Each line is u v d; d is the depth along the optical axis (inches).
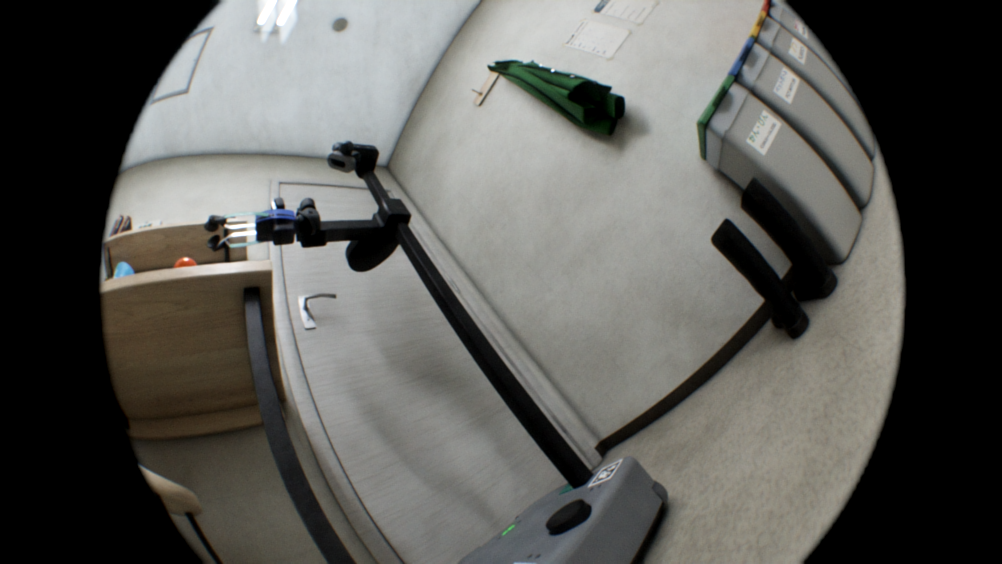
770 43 9.35
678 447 21.82
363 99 59.24
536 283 48.88
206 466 10.48
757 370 19.06
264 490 13.80
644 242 36.21
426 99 66.85
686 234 32.00
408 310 43.24
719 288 29.49
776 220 15.65
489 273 55.75
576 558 8.92
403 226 29.72
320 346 29.68
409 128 72.71
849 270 9.45
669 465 19.96
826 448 4.38
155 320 6.63
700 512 10.31
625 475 14.29
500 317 54.83
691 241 31.63
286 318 28.42
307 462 19.02
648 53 29.37
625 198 37.26
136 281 4.54
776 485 6.37
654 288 35.84
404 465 25.11
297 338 28.22
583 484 16.79
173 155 24.65
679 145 30.45
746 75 13.92
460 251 60.72
